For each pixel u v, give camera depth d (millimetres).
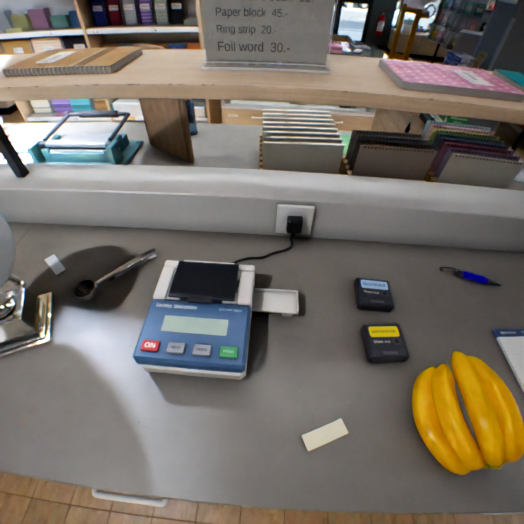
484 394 383
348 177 694
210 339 460
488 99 418
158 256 663
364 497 374
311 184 669
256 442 420
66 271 627
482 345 530
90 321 546
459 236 675
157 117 899
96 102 2312
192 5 1853
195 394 464
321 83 422
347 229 684
